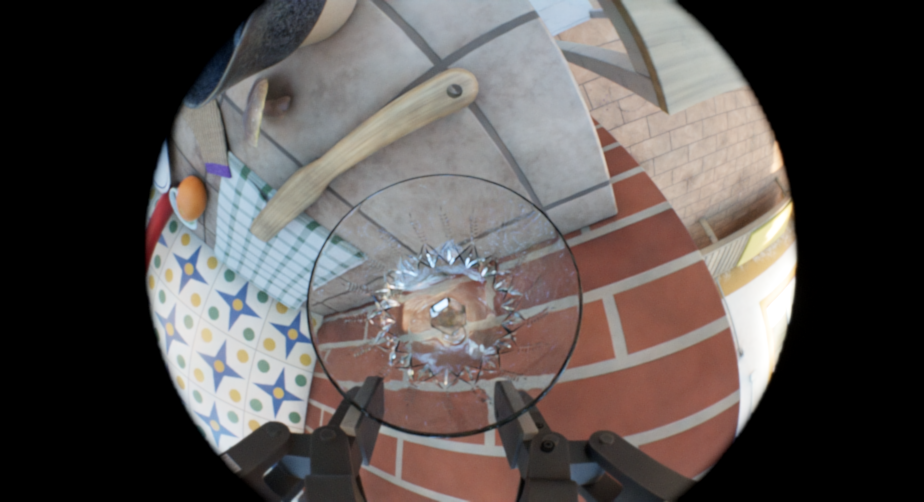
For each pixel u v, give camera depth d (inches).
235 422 7.52
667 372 4.58
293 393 13.44
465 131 6.10
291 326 15.91
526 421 2.66
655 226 7.09
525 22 3.58
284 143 5.90
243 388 9.85
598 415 5.15
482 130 6.07
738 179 35.87
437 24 3.70
